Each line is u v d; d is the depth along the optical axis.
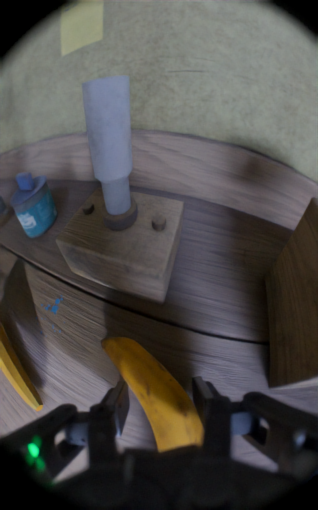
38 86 0.174
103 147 0.094
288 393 0.104
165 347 0.136
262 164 0.199
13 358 0.090
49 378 0.103
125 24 0.111
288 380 0.088
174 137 0.212
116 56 0.150
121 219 0.138
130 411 0.101
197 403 0.090
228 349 0.136
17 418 0.068
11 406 0.072
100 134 0.088
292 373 0.087
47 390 0.096
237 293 0.171
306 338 0.085
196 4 0.080
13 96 0.177
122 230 0.146
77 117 0.229
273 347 0.126
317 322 0.078
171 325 0.149
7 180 0.353
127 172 0.117
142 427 0.094
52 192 0.280
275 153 0.199
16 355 0.101
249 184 0.227
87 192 0.275
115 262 0.128
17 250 0.186
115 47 0.139
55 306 0.146
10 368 0.081
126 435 0.088
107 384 0.112
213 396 0.076
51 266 0.176
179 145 0.219
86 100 0.072
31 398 0.077
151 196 0.180
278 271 0.152
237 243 0.217
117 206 0.134
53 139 0.244
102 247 0.133
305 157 0.179
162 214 0.162
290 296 0.120
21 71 0.137
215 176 0.237
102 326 0.142
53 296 0.153
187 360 0.130
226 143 0.212
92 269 0.149
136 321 0.149
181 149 0.222
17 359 0.094
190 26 0.108
